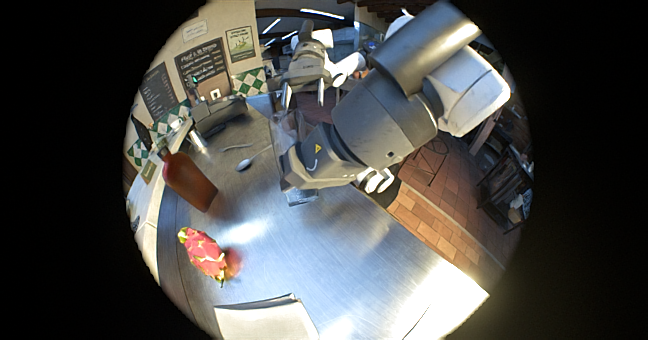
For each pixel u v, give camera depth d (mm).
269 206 272
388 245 205
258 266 178
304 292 152
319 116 2540
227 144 472
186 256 146
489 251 496
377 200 1024
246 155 405
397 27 59
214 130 564
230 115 670
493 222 699
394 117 75
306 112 2733
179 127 503
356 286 157
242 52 1256
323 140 117
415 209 1092
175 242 158
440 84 53
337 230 235
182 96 947
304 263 190
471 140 1762
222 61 1127
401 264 174
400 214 1078
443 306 83
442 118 117
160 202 151
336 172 139
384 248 202
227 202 274
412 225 984
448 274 130
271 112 1315
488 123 1104
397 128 78
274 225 241
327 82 244
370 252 200
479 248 591
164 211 170
